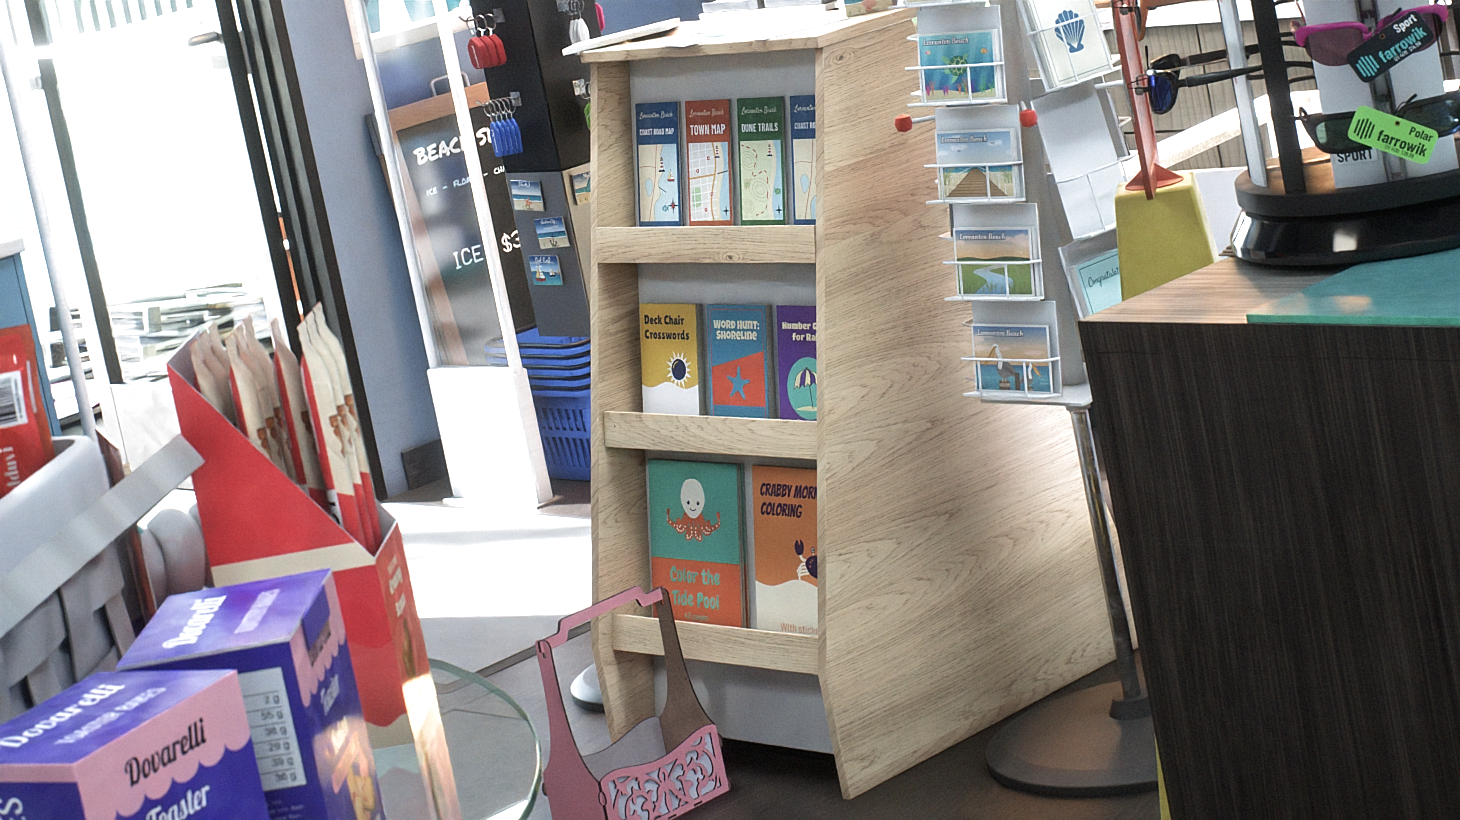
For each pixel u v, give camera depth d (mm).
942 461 5413
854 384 5289
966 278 5131
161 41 7772
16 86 6634
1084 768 5099
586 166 5865
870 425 5309
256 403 1696
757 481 5474
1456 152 3312
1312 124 3162
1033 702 5533
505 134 5840
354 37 7819
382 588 1697
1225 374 3138
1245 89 3316
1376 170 3230
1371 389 3023
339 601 1696
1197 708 3258
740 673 5534
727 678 5556
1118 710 5241
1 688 1509
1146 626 3280
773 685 5478
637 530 5675
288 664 1458
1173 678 3271
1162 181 4032
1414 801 3095
